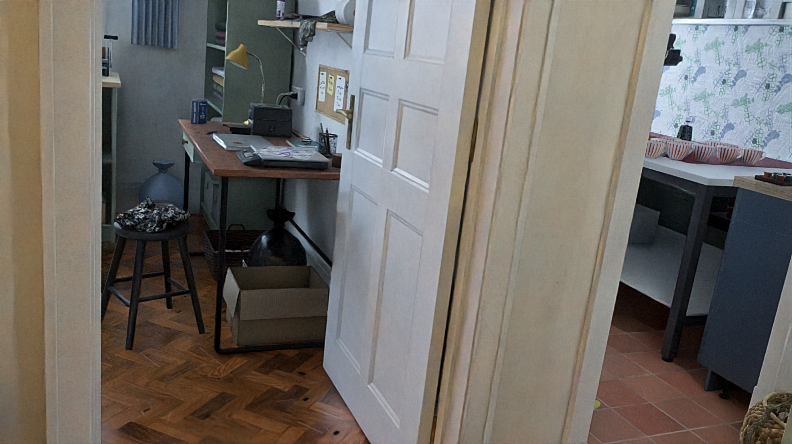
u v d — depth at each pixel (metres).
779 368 2.290
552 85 1.556
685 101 4.670
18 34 1.123
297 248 3.174
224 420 2.214
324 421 2.275
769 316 2.551
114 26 4.131
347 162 2.380
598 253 1.742
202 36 4.341
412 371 1.875
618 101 1.642
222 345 2.736
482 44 1.600
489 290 1.624
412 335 1.876
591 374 1.835
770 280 2.547
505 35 1.534
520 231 1.603
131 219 2.685
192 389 2.380
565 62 1.553
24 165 1.179
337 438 2.186
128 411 2.202
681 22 4.673
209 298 3.195
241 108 3.753
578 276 1.743
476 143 1.651
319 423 2.260
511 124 1.523
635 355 3.107
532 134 1.545
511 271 1.625
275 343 2.808
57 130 1.170
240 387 2.430
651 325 3.507
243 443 2.102
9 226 1.196
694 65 4.599
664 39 1.625
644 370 2.959
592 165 1.664
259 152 2.593
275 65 3.762
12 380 1.268
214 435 2.126
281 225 3.179
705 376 2.970
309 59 3.528
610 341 3.236
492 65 1.562
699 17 5.161
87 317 1.275
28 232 1.210
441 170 1.719
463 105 1.624
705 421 2.573
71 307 1.259
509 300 1.646
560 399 1.837
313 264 3.386
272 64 3.754
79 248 1.236
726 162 3.463
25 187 1.189
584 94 1.597
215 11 4.292
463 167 1.671
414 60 1.876
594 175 1.674
